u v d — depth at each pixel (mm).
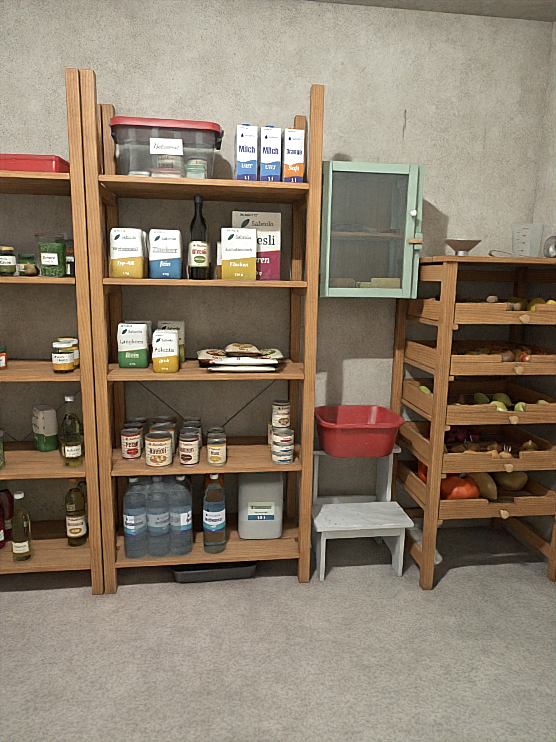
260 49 2104
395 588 2097
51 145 2071
